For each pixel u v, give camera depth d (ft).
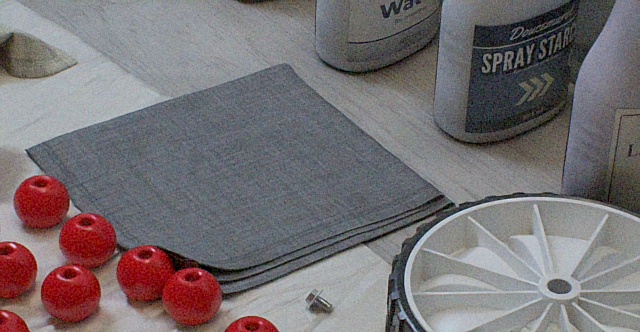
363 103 3.932
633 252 3.445
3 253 3.367
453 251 3.439
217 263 3.432
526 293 3.248
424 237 3.351
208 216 3.566
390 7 3.944
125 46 4.090
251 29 4.163
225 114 3.852
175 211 3.577
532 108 3.815
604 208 3.440
